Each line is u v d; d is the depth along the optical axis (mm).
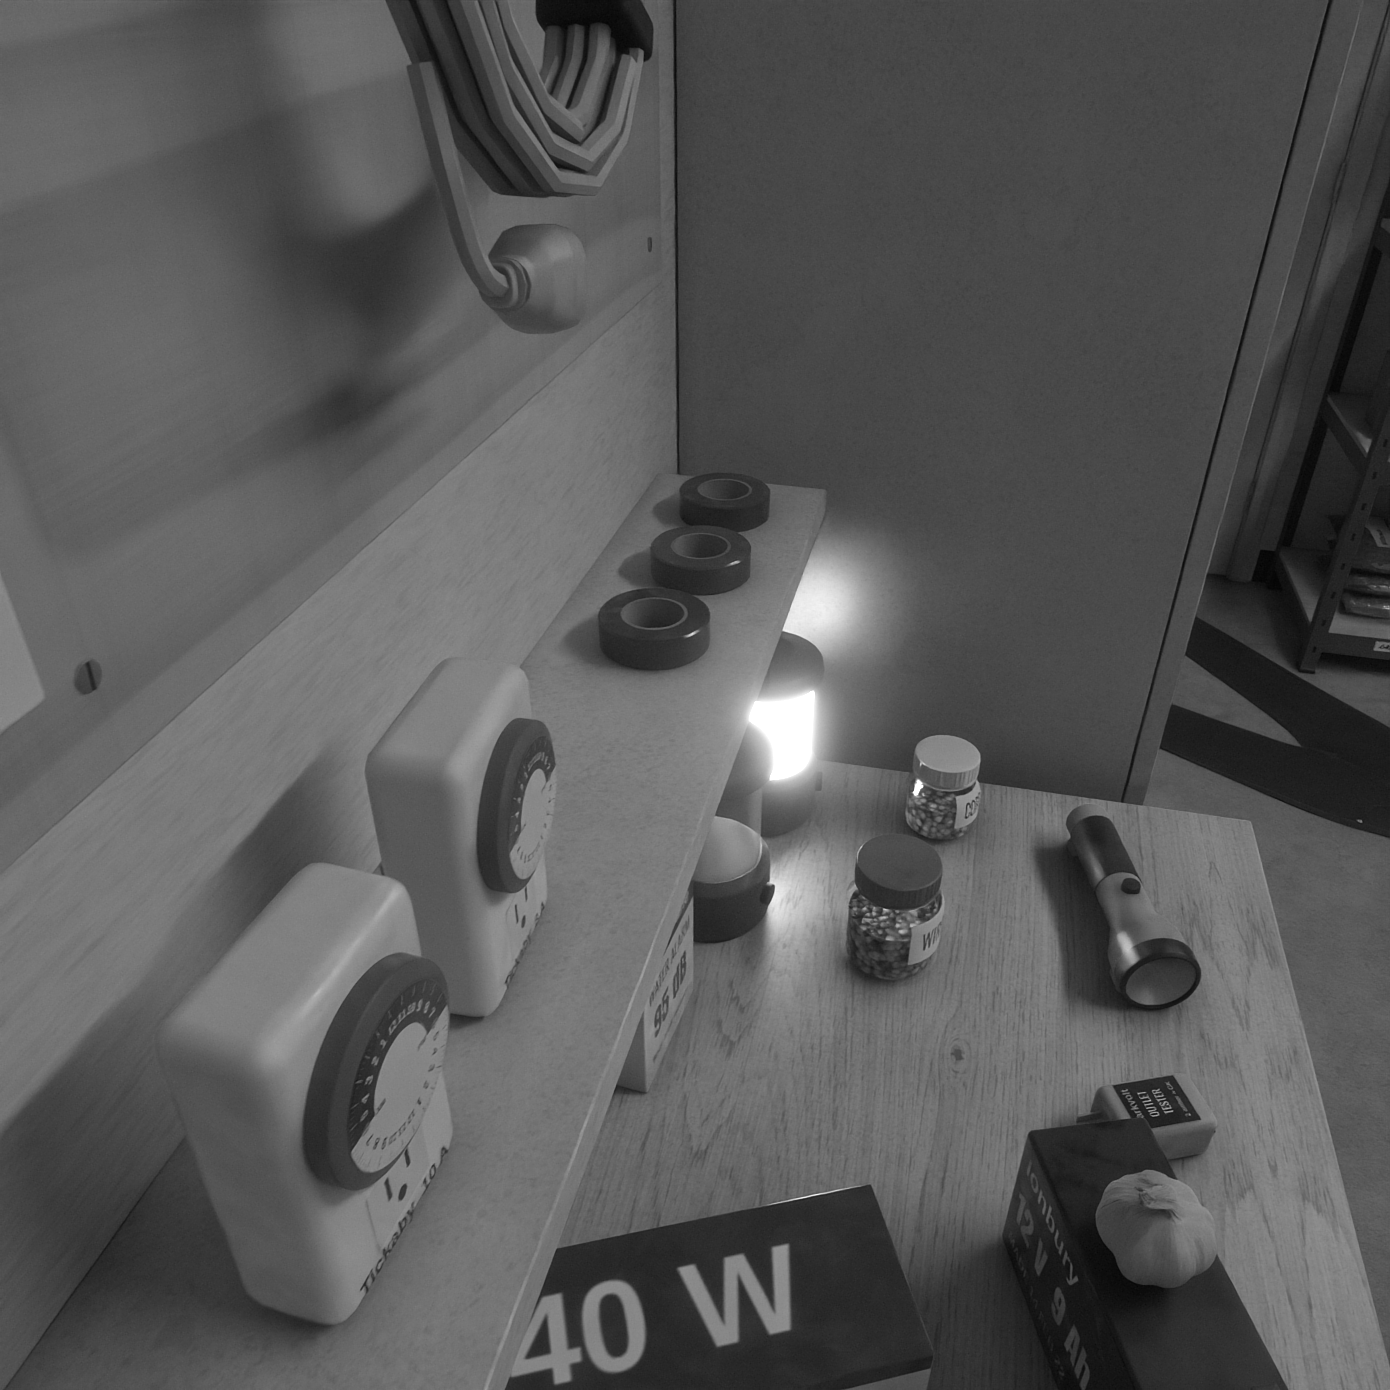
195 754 364
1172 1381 485
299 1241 305
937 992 788
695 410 902
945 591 939
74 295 268
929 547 921
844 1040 752
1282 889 2215
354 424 398
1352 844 2331
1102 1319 511
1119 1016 773
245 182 323
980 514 897
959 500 895
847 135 774
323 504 385
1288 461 3108
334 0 353
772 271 832
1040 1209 576
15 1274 316
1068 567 905
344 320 383
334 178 366
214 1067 270
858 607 964
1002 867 897
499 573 592
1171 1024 768
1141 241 771
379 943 308
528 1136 387
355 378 394
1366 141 2672
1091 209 767
